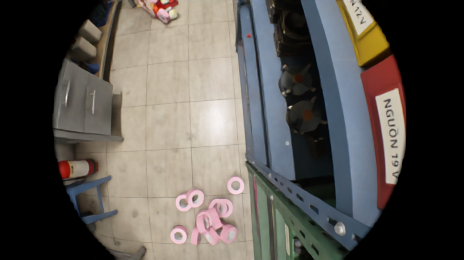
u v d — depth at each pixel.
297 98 0.482
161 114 1.334
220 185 1.247
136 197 1.234
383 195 0.127
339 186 0.160
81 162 1.117
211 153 1.284
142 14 1.493
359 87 0.154
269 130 0.468
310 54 0.504
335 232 0.157
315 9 0.173
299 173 0.449
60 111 0.699
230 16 1.473
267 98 0.482
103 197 1.229
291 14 0.426
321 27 0.169
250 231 1.191
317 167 0.451
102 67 1.248
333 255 0.156
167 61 1.406
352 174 0.141
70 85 0.776
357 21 0.142
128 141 1.301
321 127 0.468
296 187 0.275
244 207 1.220
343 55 0.159
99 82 1.037
